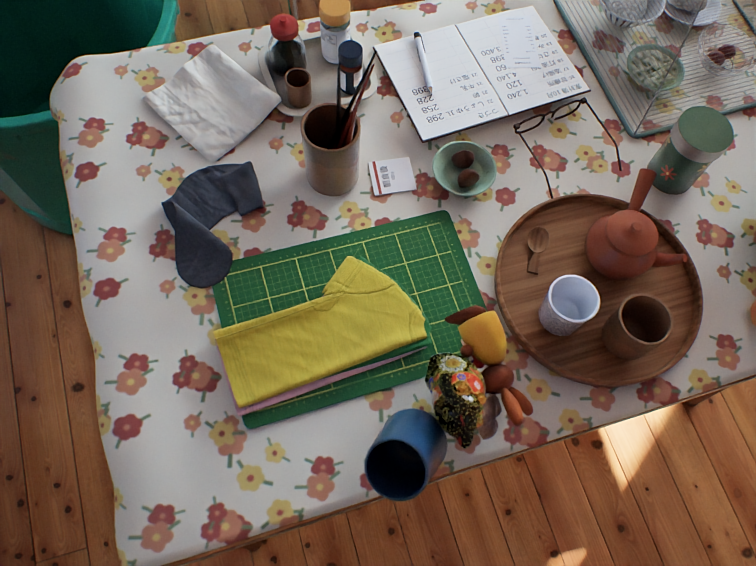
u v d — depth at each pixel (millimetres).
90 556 1421
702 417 1662
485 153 1047
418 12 1166
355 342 909
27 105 1809
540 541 1513
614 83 1152
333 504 839
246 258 959
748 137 1130
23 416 1523
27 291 1641
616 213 949
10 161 1367
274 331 905
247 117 1043
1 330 1597
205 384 886
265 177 1019
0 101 1713
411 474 834
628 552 1520
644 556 1519
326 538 1476
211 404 876
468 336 865
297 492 841
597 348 946
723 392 1694
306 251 972
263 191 1009
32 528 1432
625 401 926
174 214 966
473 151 1053
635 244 927
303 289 948
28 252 1682
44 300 1636
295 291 945
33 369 1567
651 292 989
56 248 1692
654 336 918
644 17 1072
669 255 956
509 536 1511
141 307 915
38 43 1713
